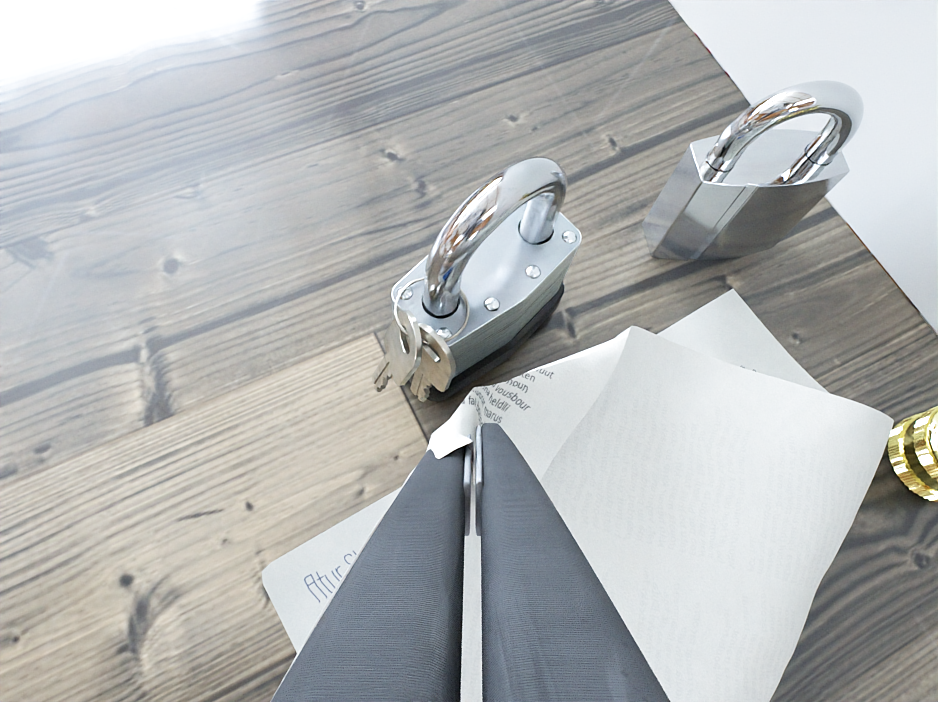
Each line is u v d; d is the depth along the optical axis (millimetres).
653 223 278
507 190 173
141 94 293
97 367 245
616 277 279
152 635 213
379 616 84
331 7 322
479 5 331
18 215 265
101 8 309
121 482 230
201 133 288
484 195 173
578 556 98
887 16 248
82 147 280
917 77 247
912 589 240
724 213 251
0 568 217
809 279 286
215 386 246
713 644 182
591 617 84
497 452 130
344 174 286
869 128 271
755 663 187
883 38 252
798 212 261
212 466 235
